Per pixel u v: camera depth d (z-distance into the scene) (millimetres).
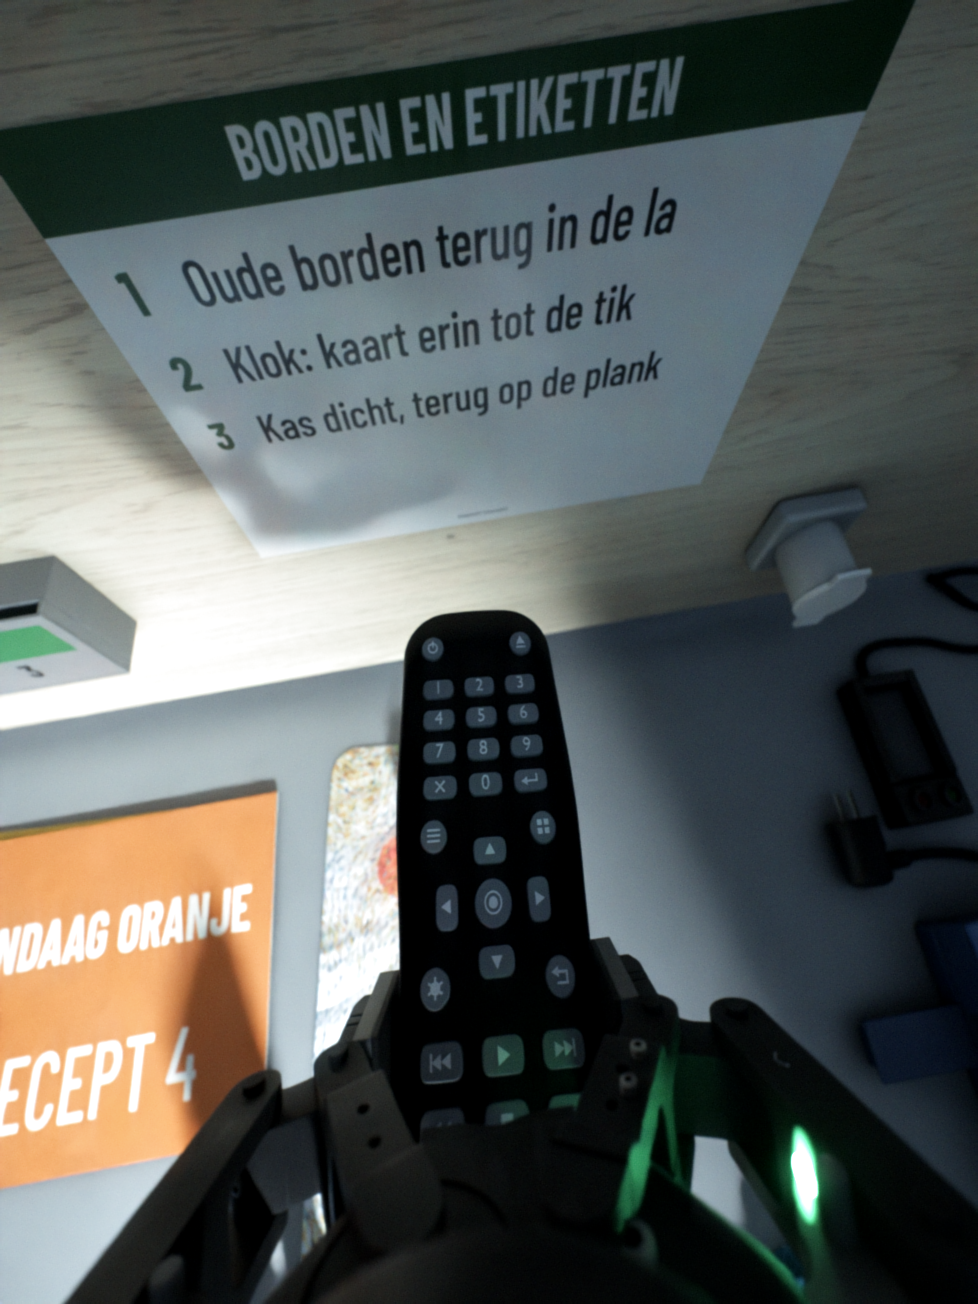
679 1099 115
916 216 216
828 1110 88
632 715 488
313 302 207
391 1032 145
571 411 272
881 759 439
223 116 158
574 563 395
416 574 375
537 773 182
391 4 145
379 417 257
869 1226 74
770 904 425
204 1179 94
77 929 436
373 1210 74
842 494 364
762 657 503
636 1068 97
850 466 348
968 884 423
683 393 274
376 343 225
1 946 434
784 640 508
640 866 440
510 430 277
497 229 195
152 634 387
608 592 440
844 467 348
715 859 439
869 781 456
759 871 434
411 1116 135
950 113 187
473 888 163
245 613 382
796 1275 343
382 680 512
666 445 304
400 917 159
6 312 193
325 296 206
